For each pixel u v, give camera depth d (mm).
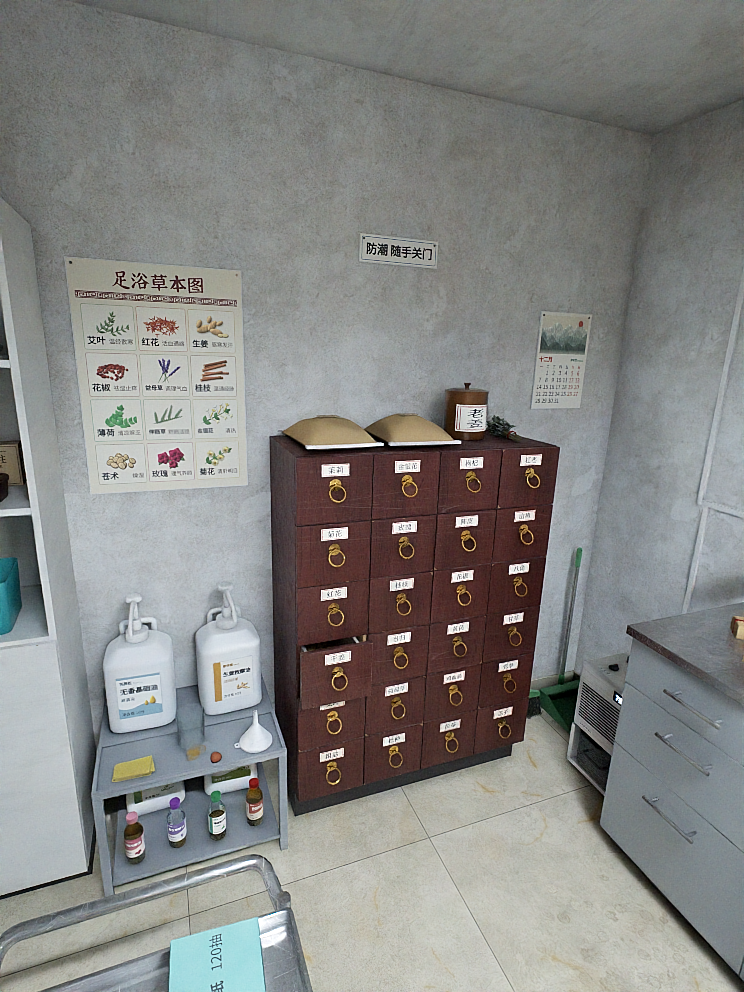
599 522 2578
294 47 1613
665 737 1572
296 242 1787
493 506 1861
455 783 2155
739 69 1652
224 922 1609
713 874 1489
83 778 1703
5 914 1611
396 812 2011
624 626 2479
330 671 1735
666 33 1481
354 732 1897
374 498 1687
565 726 2479
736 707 1394
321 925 1610
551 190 2069
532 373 2252
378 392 2028
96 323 1638
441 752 2074
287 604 1824
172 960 703
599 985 1481
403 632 1862
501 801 2076
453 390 1930
